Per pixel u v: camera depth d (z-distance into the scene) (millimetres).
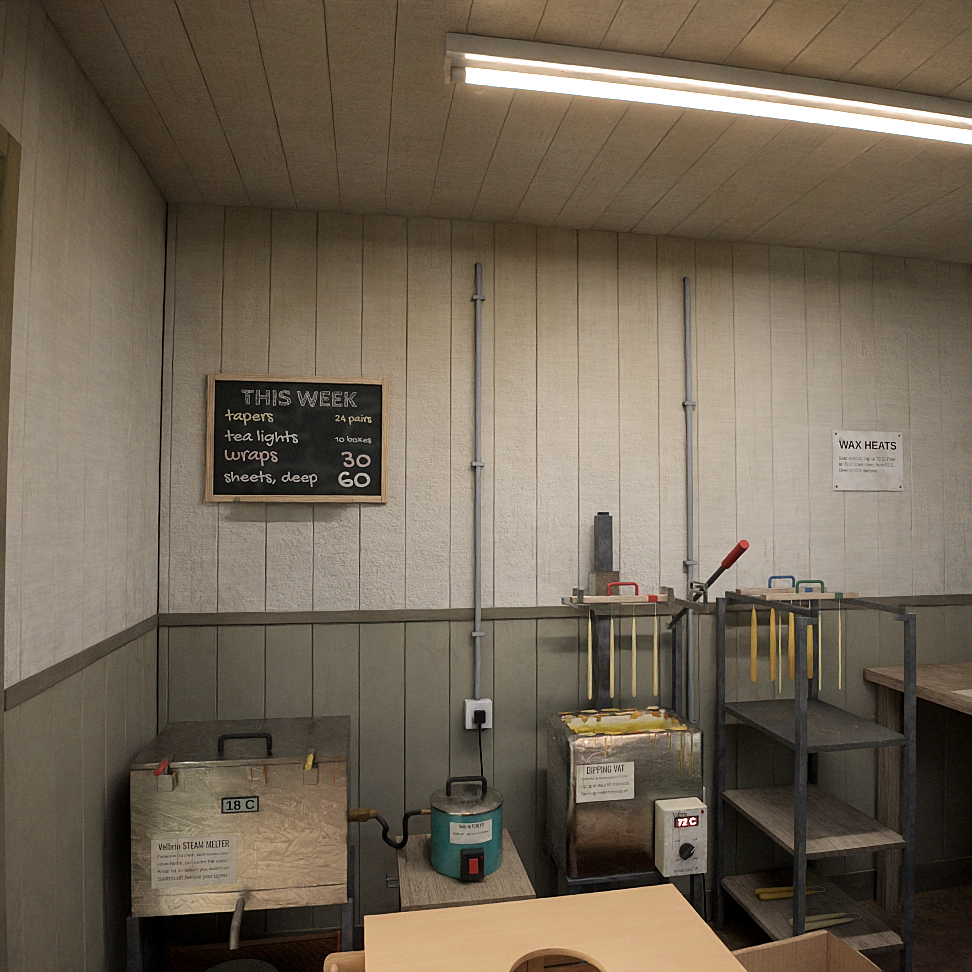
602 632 2256
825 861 2459
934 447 2591
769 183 2018
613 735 1965
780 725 2098
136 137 1762
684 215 2254
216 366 2161
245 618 2145
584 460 2353
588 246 2381
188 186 2044
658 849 1930
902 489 2555
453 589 2264
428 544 2255
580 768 1936
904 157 1845
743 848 2407
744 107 1493
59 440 1419
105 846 1659
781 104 1512
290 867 1691
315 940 1938
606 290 2387
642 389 2398
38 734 1323
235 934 1568
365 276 2249
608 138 1785
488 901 1721
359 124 1718
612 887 2322
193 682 2118
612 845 1945
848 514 2518
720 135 1766
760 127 1717
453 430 2282
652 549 2385
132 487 1875
